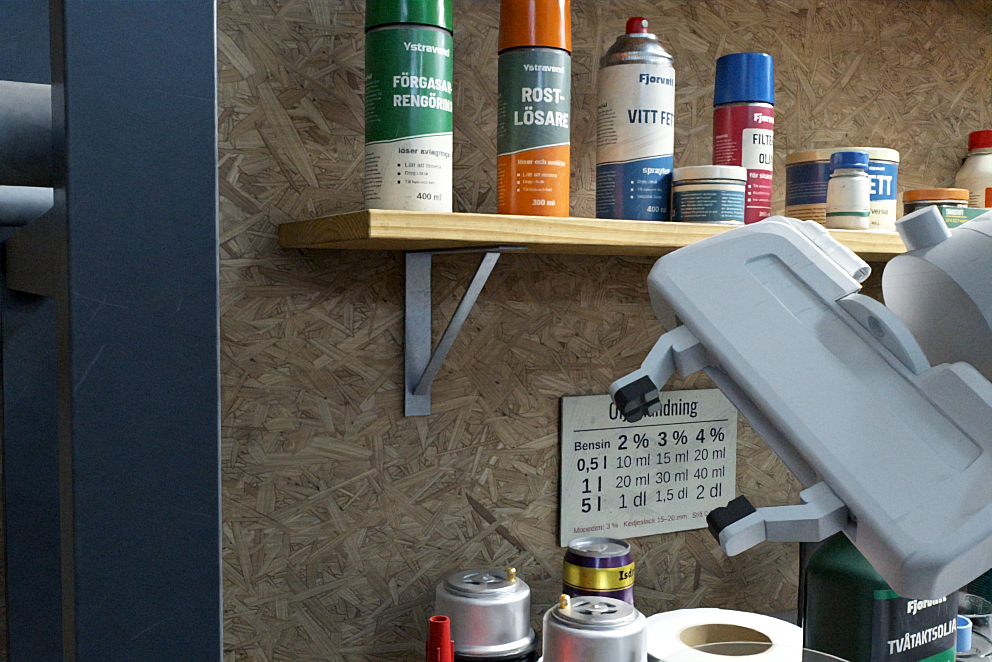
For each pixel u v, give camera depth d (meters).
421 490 0.873
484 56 0.874
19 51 0.664
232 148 0.777
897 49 1.111
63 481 0.292
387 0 0.703
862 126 1.093
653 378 0.456
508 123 0.756
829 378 0.416
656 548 0.998
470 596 0.774
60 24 0.267
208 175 0.282
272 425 0.807
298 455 0.818
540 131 0.748
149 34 0.272
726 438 1.023
